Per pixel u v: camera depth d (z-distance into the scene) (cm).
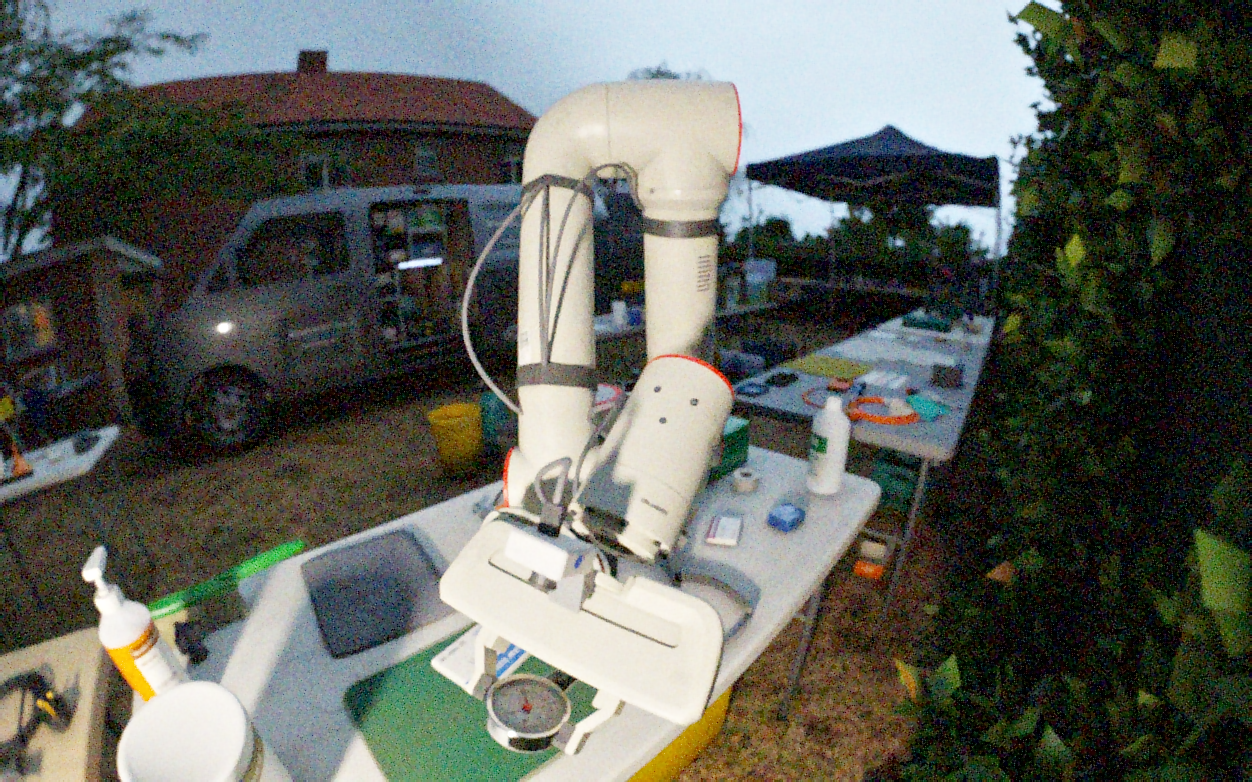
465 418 246.0
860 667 115.9
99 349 348.7
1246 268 10.6
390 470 269.6
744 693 114.1
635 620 26.2
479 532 32.5
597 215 494.7
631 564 55.5
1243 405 11.6
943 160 352.1
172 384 246.7
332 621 49.8
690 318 55.8
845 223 1271.4
